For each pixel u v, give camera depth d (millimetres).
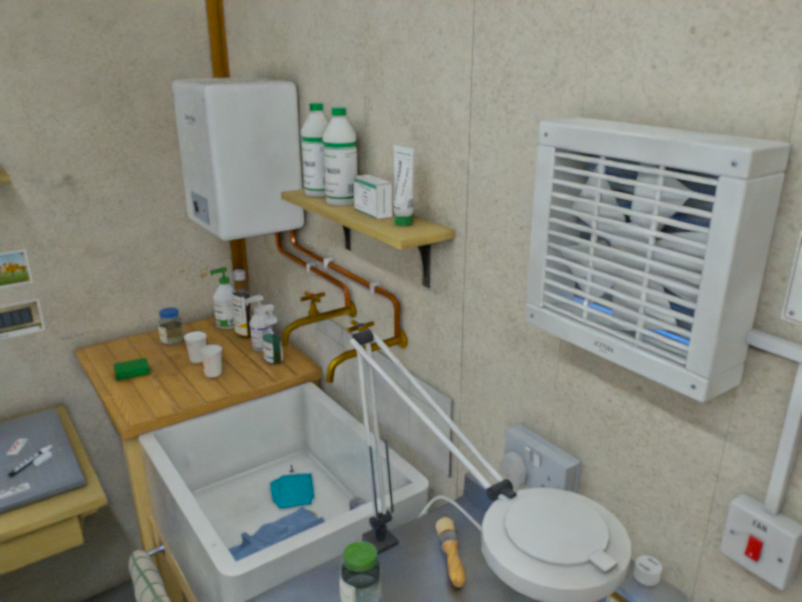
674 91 854
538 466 1164
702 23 805
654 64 868
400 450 1649
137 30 1866
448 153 1250
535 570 798
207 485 1787
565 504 893
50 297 1946
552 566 800
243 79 1730
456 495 1485
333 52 1505
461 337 1342
